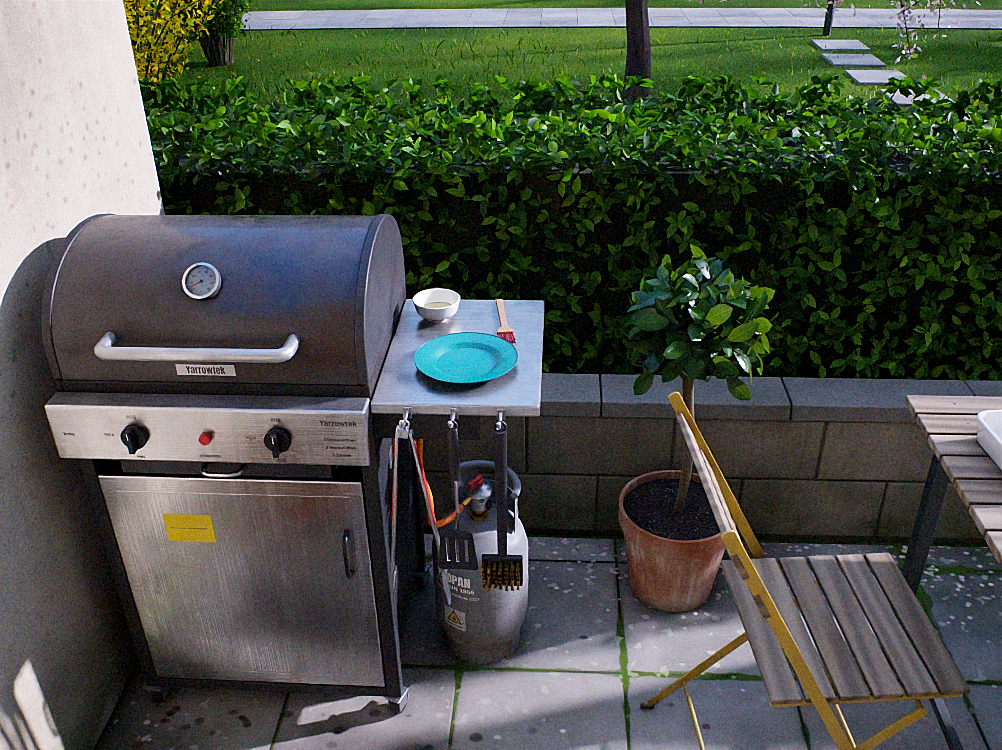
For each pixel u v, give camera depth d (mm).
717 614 2415
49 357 1703
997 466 1704
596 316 2617
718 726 2111
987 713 2122
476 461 2199
